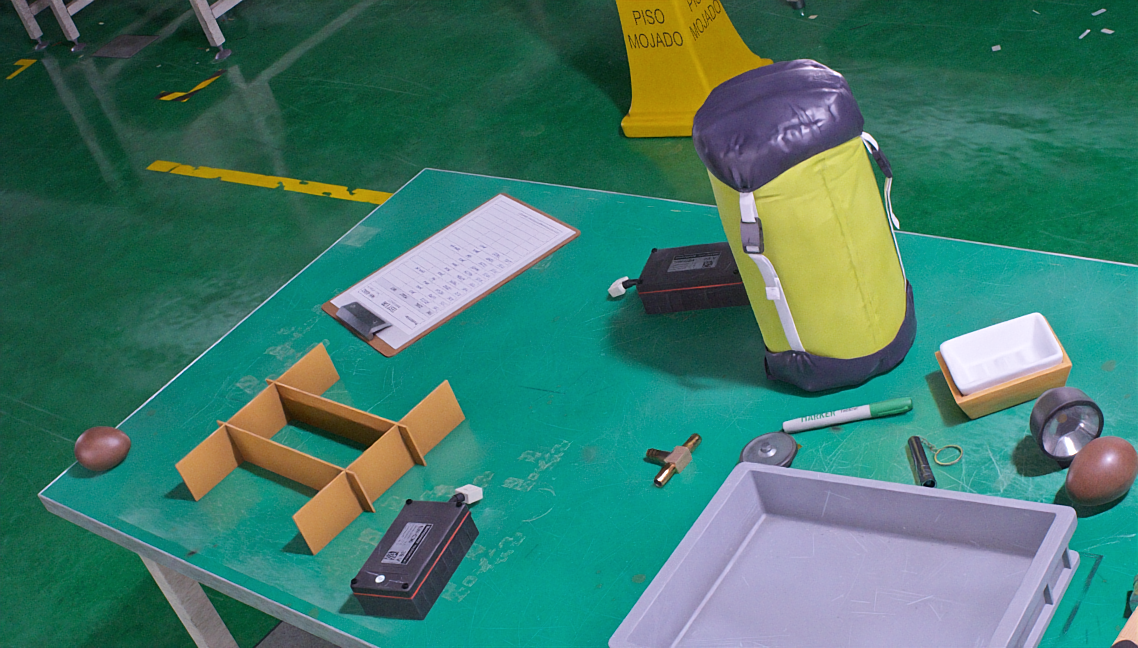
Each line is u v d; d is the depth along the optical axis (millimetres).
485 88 4850
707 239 2228
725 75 4175
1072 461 1587
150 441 2293
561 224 2386
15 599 3541
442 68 5078
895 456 1755
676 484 1841
